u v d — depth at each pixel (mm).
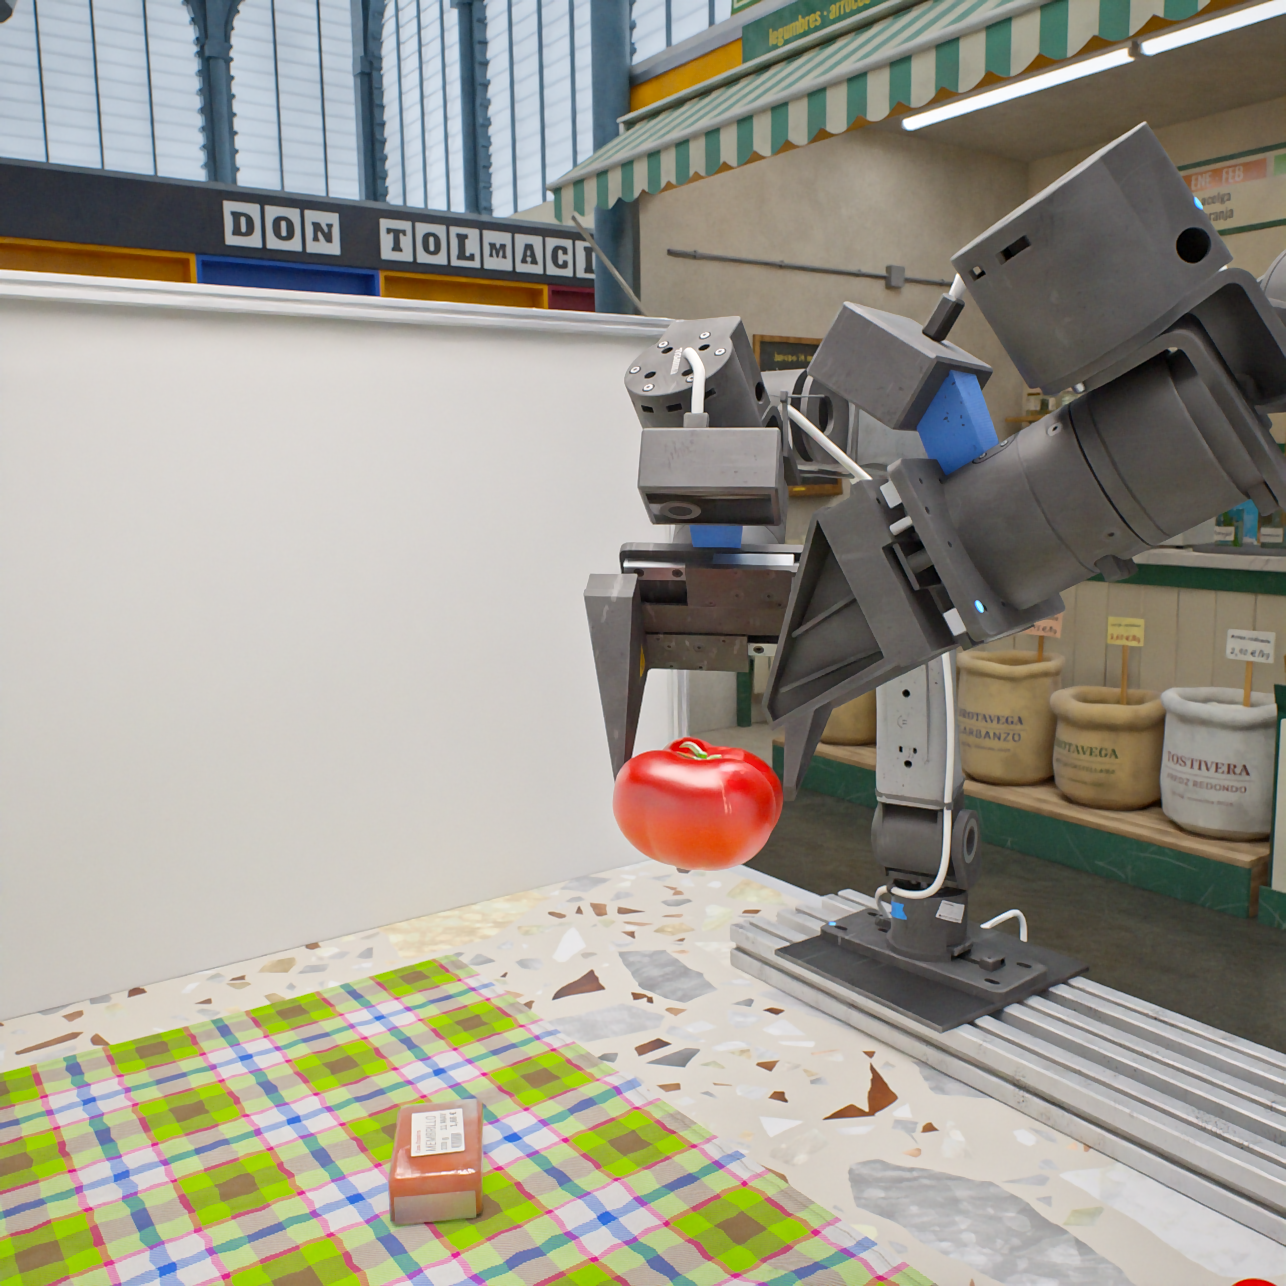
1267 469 407
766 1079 928
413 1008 1059
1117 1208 760
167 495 1086
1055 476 428
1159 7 2617
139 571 1078
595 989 1093
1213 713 3230
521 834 1342
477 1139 794
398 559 1223
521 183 11145
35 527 1026
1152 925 3118
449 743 1278
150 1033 1021
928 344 464
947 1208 763
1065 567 441
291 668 1169
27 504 1020
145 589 1083
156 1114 890
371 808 1233
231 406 1111
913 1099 895
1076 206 391
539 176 10881
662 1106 889
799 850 3774
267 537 1143
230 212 6753
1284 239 5384
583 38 10102
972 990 963
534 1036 1003
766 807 538
